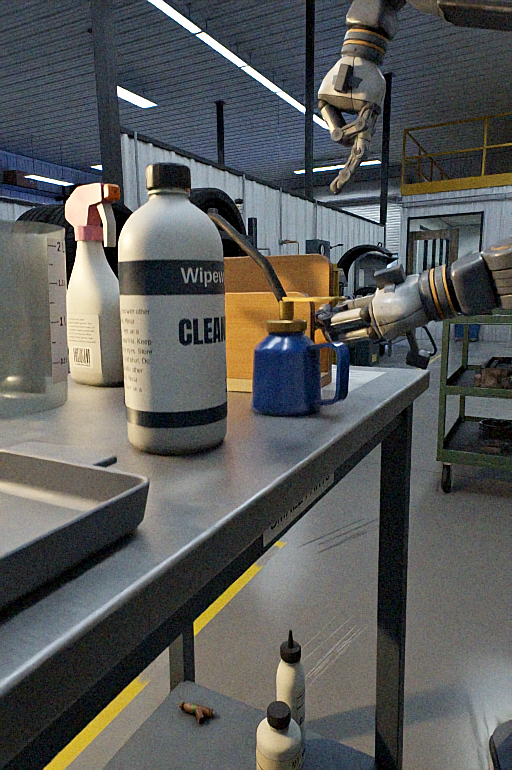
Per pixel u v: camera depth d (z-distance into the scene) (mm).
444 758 1208
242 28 7425
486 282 559
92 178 16304
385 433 740
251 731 1007
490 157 14641
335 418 544
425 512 2486
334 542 2202
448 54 8386
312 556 2090
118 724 1308
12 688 186
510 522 2378
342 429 501
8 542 277
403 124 11834
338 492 2736
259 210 5386
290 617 1709
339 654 1538
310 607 1760
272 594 1836
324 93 748
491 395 2514
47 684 200
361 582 1905
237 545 322
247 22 7226
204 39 7198
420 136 12751
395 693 904
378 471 3041
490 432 2985
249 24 7308
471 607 1757
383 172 9307
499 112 11225
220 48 7464
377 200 16133
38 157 14321
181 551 273
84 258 727
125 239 411
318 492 518
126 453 436
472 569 1988
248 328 670
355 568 1999
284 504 380
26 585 228
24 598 234
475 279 557
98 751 1236
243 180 5002
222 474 384
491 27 668
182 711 1056
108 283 722
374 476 2961
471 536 2247
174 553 270
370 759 948
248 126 11795
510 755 959
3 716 184
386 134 9192
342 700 1371
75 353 749
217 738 993
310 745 976
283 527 449
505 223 9677
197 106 10484
